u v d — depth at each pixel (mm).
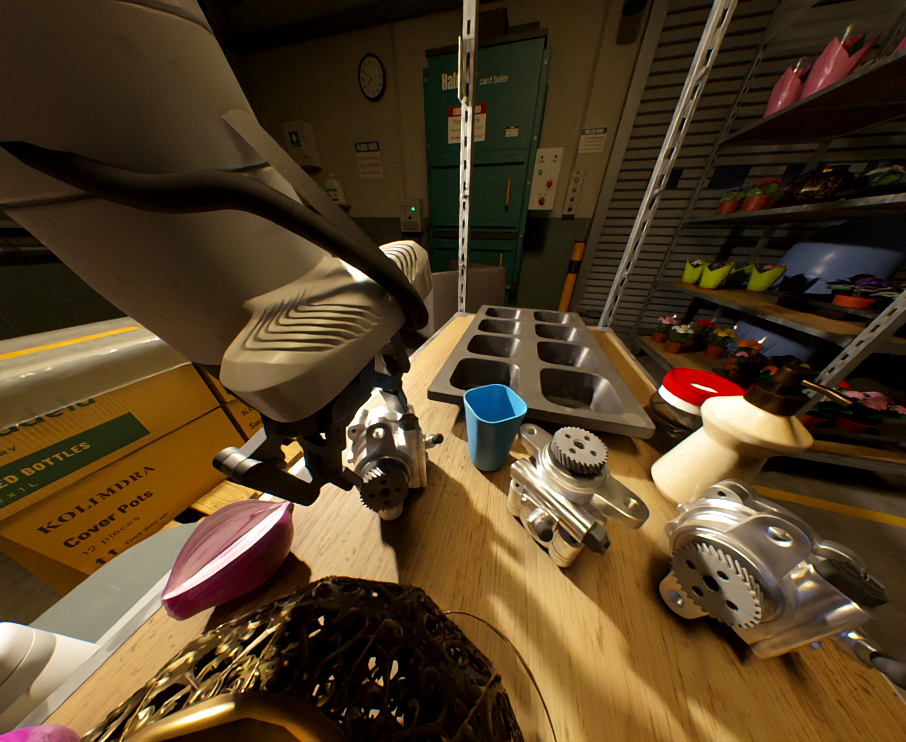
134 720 62
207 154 60
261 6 2143
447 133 1805
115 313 1931
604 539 164
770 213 1028
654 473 277
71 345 553
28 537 482
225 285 72
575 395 425
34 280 1592
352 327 70
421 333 1640
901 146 1547
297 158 2586
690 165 1844
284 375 56
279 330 62
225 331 79
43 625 403
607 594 194
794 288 1491
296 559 210
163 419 639
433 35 1932
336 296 72
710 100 1664
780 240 1909
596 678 157
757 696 152
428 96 1744
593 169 2062
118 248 59
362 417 262
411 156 2394
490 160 1779
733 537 157
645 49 1614
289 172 69
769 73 1548
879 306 919
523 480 202
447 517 245
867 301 873
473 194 1938
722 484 197
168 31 51
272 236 76
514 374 425
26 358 493
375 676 138
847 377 1824
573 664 162
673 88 1683
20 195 51
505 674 157
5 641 254
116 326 671
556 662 162
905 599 680
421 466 243
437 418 377
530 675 127
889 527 854
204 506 731
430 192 2054
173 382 646
